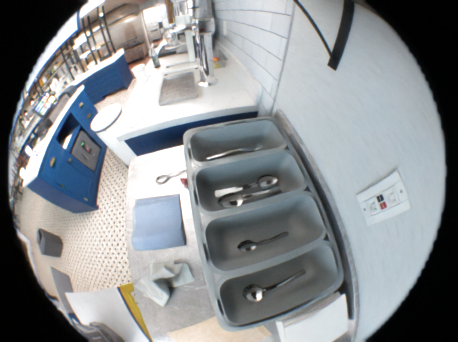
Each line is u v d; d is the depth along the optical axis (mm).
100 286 816
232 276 232
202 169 347
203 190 378
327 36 162
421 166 70
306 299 197
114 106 1023
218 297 210
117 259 1007
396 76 72
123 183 1407
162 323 224
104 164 1539
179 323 230
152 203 393
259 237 350
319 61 222
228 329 172
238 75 714
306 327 155
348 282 203
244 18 428
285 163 392
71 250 941
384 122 132
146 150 687
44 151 538
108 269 938
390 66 74
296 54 279
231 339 203
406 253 77
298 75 310
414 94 50
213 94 656
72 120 980
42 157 513
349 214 247
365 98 155
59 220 1100
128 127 555
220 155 465
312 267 290
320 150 320
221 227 344
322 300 213
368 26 58
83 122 1121
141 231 341
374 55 93
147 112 610
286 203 328
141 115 590
